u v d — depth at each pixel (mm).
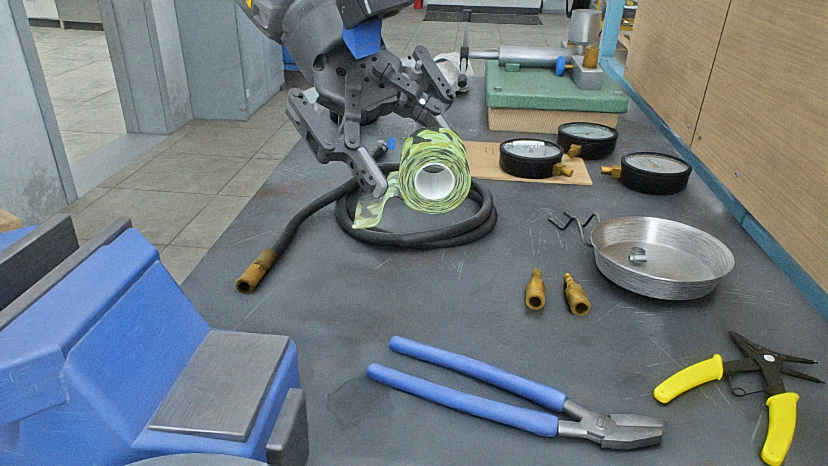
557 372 543
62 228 375
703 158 971
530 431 473
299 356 554
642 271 682
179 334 348
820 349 585
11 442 311
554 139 1125
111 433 293
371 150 1005
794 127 717
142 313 327
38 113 2486
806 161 688
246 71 3703
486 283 673
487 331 594
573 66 1218
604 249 725
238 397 319
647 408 507
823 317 666
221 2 3498
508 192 901
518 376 515
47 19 6446
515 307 633
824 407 515
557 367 549
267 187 895
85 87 4429
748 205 812
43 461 307
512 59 1259
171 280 357
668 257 712
